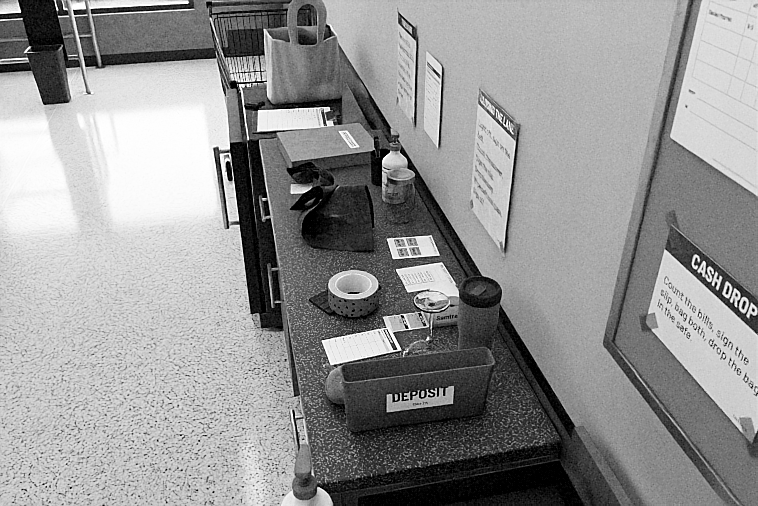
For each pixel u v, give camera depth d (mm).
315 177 1987
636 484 975
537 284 1247
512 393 1294
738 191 651
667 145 753
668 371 800
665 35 794
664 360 806
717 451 725
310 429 1216
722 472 721
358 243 1727
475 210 1523
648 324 828
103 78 5836
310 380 1324
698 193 710
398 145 1876
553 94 1096
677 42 709
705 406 738
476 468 1180
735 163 648
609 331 920
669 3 779
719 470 725
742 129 634
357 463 1150
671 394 799
